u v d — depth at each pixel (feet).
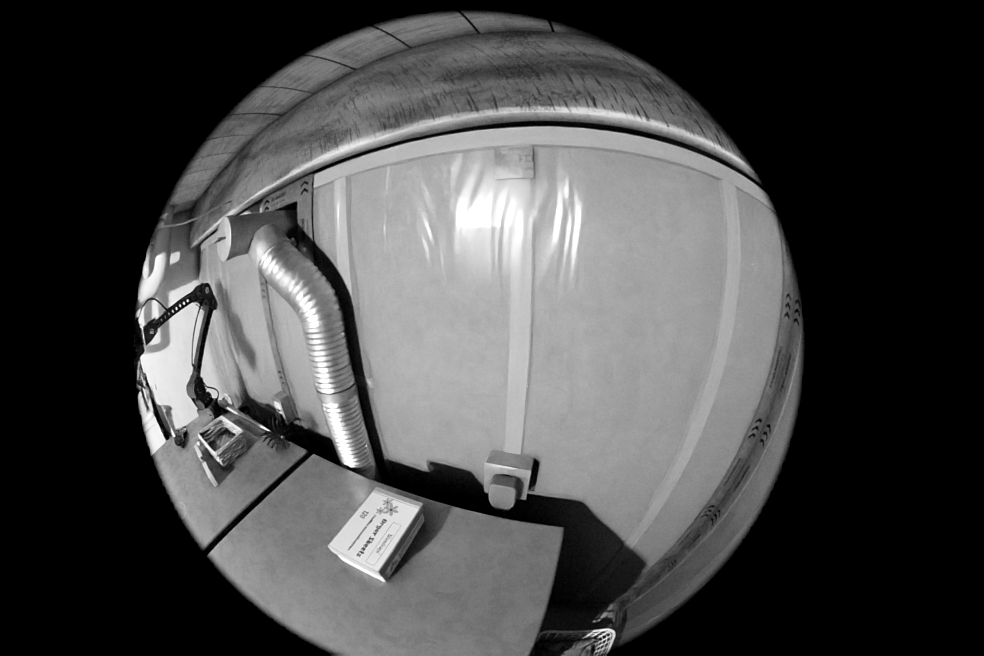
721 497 1.478
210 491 1.476
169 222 1.699
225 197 1.939
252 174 1.693
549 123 1.403
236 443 2.029
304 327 1.783
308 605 0.885
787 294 0.828
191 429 2.205
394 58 1.015
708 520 1.552
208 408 2.392
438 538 1.575
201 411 2.328
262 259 1.571
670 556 1.887
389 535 1.389
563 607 2.876
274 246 1.591
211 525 1.123
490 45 0.860
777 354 1.001
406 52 0.978
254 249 1.571
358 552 1.239
